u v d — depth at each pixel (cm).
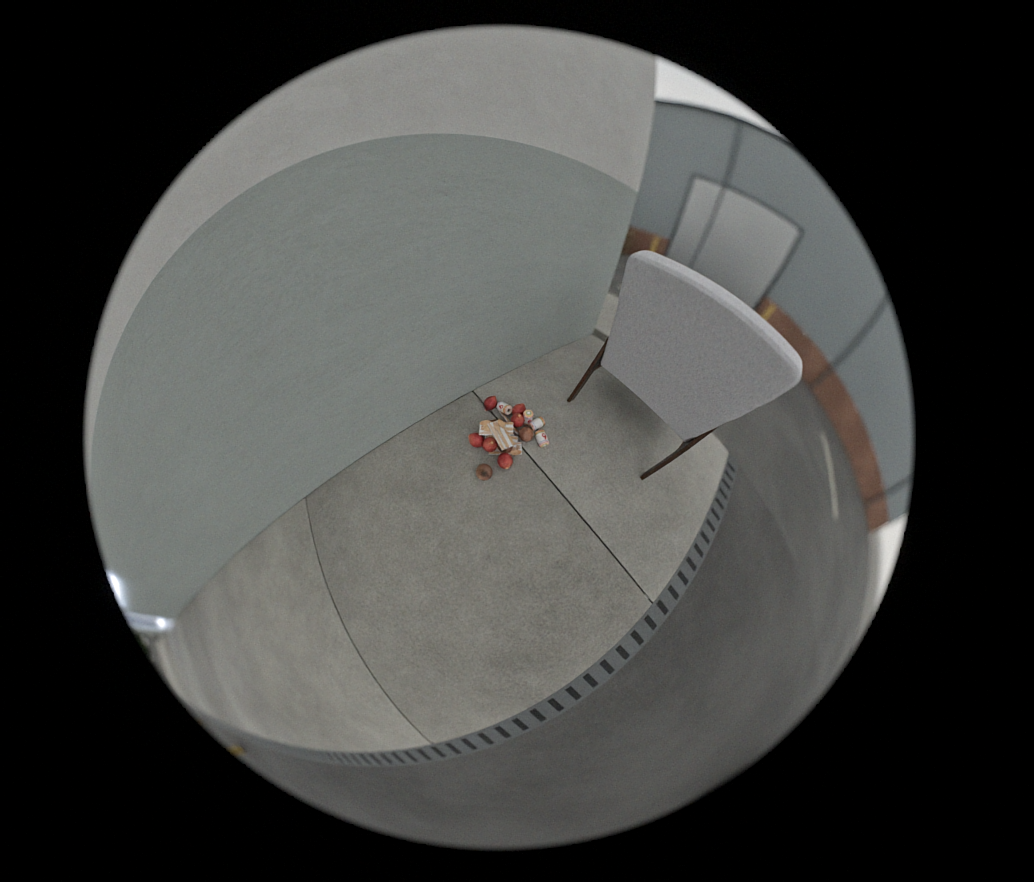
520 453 86.8
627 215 56.1
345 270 32.3
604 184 38.4
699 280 25.1
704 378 39.4
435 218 34.2
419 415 95.6
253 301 20.2
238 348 23.4
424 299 53.5
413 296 50.5
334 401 58.4
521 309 81.4
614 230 63.0
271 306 24.8
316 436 61.7
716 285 23.4
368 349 54.3
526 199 38.8
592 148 22.7
